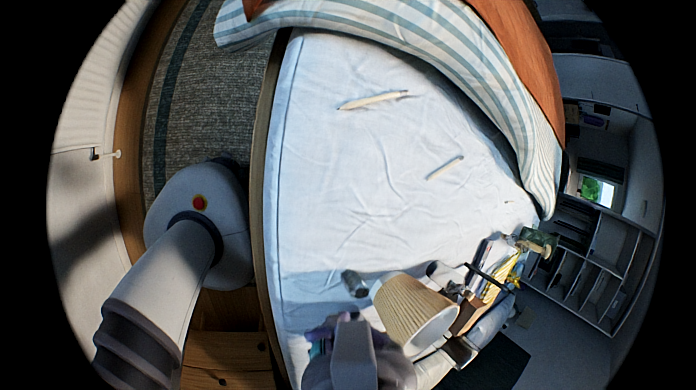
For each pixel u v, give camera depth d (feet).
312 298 0.745
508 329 3.550
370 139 0.635
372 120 0.615
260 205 1.020
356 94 0.561
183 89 1.267
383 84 0.585
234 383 1.186
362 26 0.371
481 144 0.932
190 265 0.806
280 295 0.710
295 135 0.539
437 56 0.455
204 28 1.015
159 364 0.228
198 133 1.573
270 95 0.848
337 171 0.622
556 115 1.311
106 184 0.832
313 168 0.585
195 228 1.075
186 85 1.268
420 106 0.678
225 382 1.101
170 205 1.042
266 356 1.769
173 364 0.330
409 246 0.891
